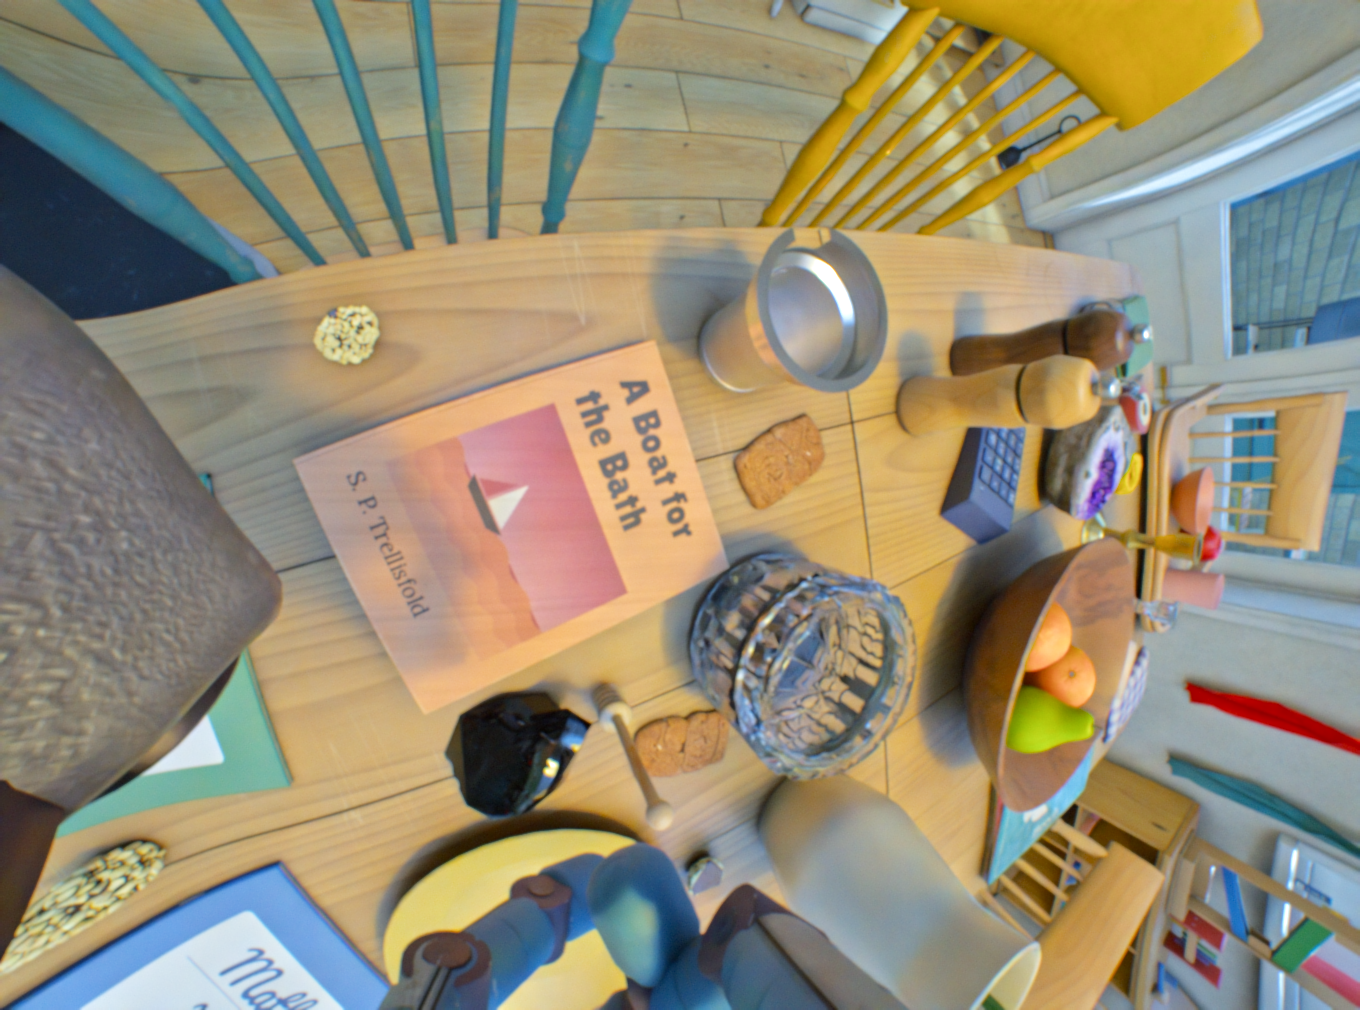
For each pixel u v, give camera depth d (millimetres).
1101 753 655
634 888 73
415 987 53
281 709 195
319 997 201
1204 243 1177
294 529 193
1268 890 1144
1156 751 1528
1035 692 382
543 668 250
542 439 224
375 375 202
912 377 342
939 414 307
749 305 194
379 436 194
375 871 218
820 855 255
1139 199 1289
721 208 1051
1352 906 1205
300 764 200
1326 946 1277
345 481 190
